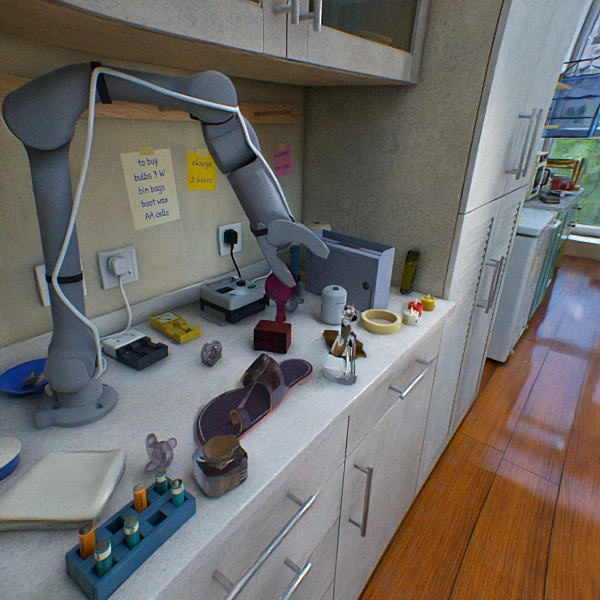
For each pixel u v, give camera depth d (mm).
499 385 2352
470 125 1066
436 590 1341
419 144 1153
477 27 1005
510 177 1442
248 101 1141
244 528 627
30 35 692
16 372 800
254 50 643
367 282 1089
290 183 1371
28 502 546
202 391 784
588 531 1578
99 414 708
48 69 766
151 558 499
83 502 544
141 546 484
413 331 1038
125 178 917
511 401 2224
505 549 1477
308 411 741
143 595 466
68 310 651
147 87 583
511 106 1207
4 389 750
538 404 2213
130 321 977
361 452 957
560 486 1737
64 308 648
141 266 1003
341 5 1160
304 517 791
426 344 1166
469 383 1872
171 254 1063
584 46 4456
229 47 617
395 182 1223
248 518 629
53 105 541
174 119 957
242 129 639
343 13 1162
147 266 1016
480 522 1559
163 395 771
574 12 1435
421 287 1266
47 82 537
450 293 1228
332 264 1156
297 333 1004
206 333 989
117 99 587
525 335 2918
